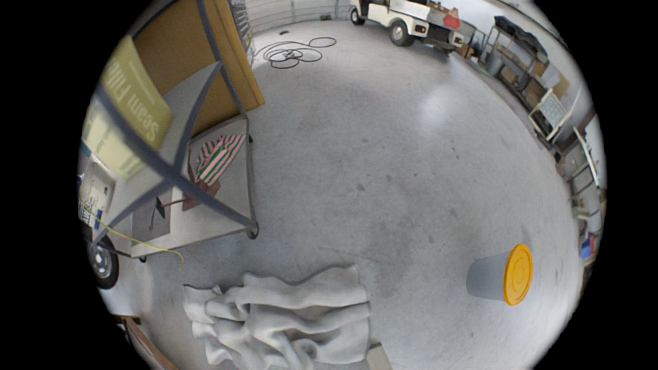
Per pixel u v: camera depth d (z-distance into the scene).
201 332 0.373
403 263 0.653
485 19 1.461
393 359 0.435
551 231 0.623
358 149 0.908
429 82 1.326
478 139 1.008
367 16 2.132
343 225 0.729
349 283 0.604
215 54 0.419
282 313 0.494
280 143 0.924
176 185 0.227
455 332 0.464
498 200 0.781
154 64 0.261
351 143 0.926
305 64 1.402
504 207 0.758
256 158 0.879
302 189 0.800
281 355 0.423
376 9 1.650
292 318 0.483
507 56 1.434
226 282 0.579
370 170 0.852
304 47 1.685
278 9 2.341
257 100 1.034
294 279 0.619
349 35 1.992
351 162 0.871
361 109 1.060
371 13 1.815
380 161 0.877
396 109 1.077
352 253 0.676
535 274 0.499
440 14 1.006
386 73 1.332
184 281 0.534
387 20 1.610
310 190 0.799
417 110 1.090
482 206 0.766
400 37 1.679
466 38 2.481
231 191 0.621
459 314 0.511
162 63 0.301
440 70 1.534
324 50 1.601
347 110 1.052
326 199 0.781
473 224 0.721
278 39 2.021
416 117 1.052
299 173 0.838
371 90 1.174
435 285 0.598
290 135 0.950
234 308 0.478
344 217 0.745
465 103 1.225
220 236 0.545
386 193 0.798
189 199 0.567
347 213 0.753
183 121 0.271
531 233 0.654
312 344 0.460
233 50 0.550
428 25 1.296
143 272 0.460
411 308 0.558
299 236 0.703
